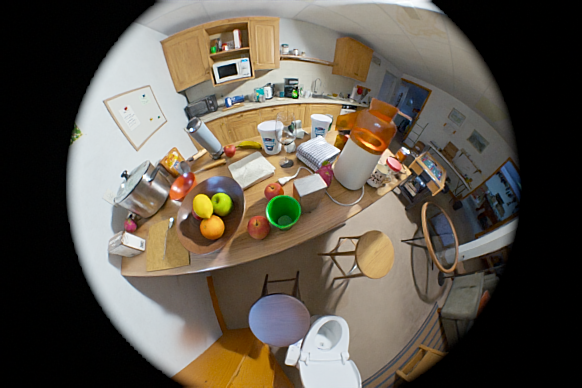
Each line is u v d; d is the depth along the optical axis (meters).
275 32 0.693
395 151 2.430
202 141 0.382
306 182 0.281
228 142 1.559
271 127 0.442
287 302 0.367
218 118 1.210
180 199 0.306
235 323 0.547
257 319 0.300
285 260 1.013
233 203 0.364
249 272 0.910
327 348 0.295
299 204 0.292
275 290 0.820
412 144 2.559
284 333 0.263
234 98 1.346
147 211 0.255
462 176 0.974
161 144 0.626
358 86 1.965
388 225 1.213
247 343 0.318
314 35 0.941
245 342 0.327
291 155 0.542
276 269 0.953
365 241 0.545
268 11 0.442
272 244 0.301
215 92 1.240
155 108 0.474
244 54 0.961
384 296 0.680
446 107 1.020
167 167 0.382
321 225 0.340
